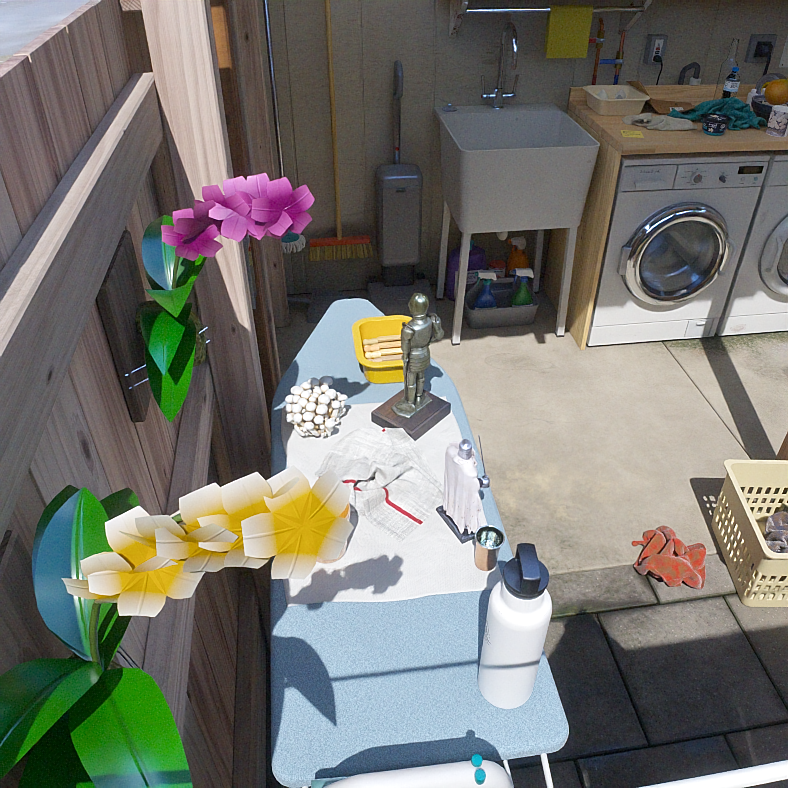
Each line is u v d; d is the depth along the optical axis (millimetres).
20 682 426
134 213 990
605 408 2747
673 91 2954
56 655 540
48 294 541
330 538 427
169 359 742
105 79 882
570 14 2623
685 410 2734
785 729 1723
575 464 2500
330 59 2751
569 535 2242
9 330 470
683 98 2965
